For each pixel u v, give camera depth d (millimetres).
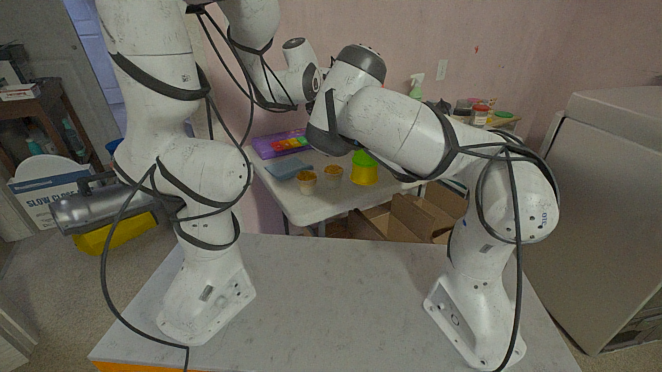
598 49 2045
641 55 1873
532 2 1808
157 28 383
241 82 1138
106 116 2441
